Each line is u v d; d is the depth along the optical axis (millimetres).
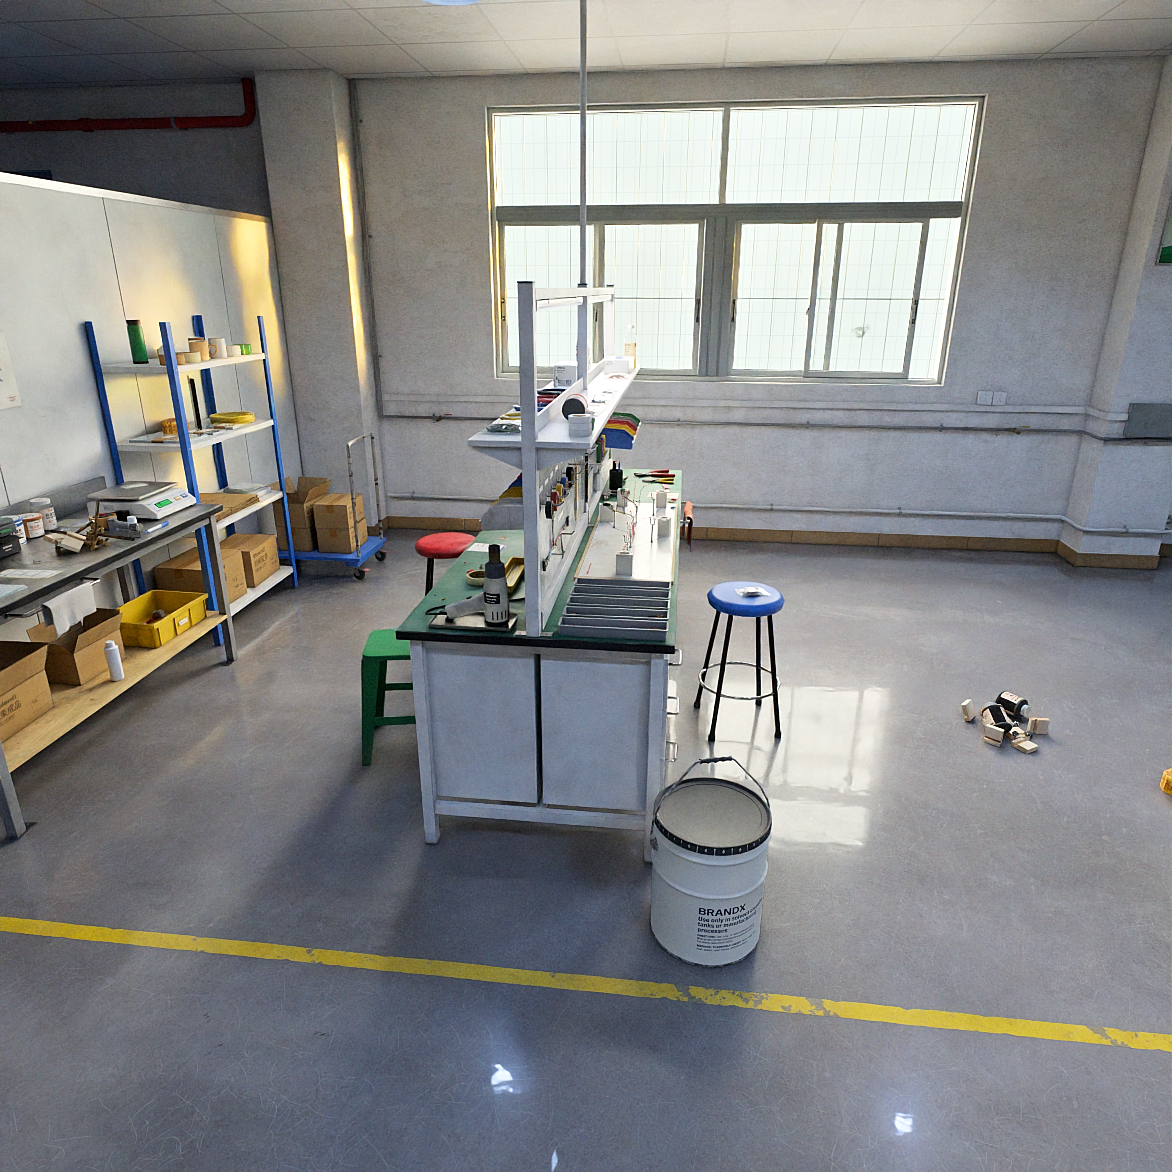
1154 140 4746
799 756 3241
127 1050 1988
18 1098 1870
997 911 2437
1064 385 5355
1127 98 4773
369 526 5989
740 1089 1894
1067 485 5573
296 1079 1916
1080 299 5168
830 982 2187
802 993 2152
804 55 4685
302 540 5188
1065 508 5628
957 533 5779
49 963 2243
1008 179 4989
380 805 2930
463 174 5360
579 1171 1718
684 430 5764
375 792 3005
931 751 3278
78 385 3697
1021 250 5114
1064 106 4824
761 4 3843
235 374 4982
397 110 5276
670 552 3094
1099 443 5217
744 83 4985
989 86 4835
